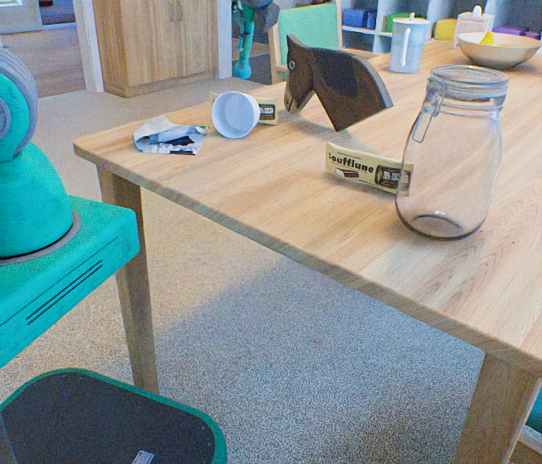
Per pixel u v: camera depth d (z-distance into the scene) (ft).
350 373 4.994
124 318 4.084
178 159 3.132
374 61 5.825
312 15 7.256
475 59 5.680
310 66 3.686
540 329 1.866
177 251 6.782
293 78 3.869
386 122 3.905
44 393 3.566
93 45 12.630
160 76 13.132
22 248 2.059
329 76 3.556
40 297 1.976
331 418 4.519
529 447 2.752
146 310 4.052
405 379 4.952
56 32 20.461
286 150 3.326
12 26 19.988
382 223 2.518
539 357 1.741
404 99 4.484
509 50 5.375
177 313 5.683
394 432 4.416
